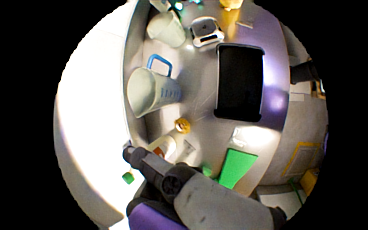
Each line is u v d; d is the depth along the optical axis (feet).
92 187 0.482
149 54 0.930
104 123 0.726
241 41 0.577
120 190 0.859
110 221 0.495
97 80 0.554
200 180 0.190
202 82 0.856
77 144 0.418
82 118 0.473
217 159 1.070
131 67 0.867
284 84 0.555
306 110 2.029
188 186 0.174
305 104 1.994
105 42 0.448
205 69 0.802
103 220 0.403
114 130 0.860
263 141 0.807
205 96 0.892
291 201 1.926
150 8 0.621
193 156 1.179
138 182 1.228
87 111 0.519
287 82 0.531
